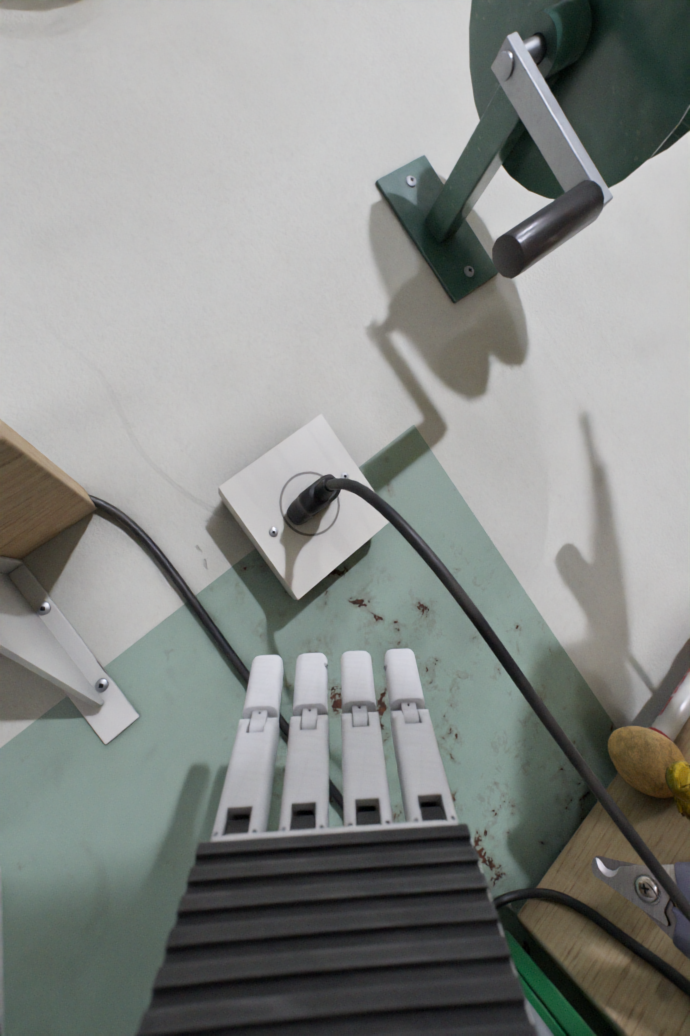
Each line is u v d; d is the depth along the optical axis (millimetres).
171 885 299
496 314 433
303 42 409
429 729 175
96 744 297
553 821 384
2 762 282
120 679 305
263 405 357
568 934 317
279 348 367
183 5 380
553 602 412
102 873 289
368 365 388
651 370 483
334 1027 87
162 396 336
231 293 361
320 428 330
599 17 281
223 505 339
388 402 389
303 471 322
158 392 335
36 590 295
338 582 357
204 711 318
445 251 421
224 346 354
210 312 354
